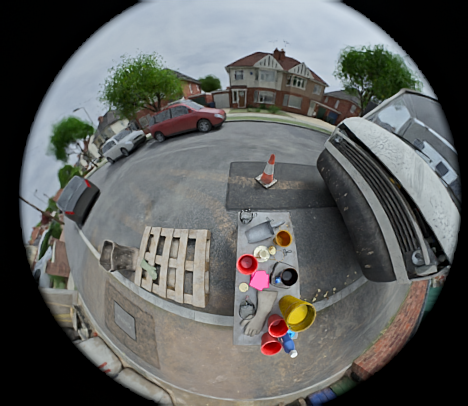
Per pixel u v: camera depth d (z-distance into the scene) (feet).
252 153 6.611
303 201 4.162
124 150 9.645
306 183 4.849
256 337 0.688
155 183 5.223
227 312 1.855
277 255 1.607
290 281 1.234
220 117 9.395
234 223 3.673
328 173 3.048
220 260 2.888
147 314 1.248
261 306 1.023
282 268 1.454
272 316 0.892
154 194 4.658
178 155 7.145
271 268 1.476
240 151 6.810
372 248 1.075
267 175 4.347
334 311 1.254
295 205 4.053
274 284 1.299
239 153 6.633
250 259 1.574
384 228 0.848
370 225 1.296
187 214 3.910
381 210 0.996
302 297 1.949
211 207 4.103
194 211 3.995
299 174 5.286
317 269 2.431
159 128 8.813
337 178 2.600
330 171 2.931
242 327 0.836
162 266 2.244
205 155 6.696
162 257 2.421
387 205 0.836
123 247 2.020
